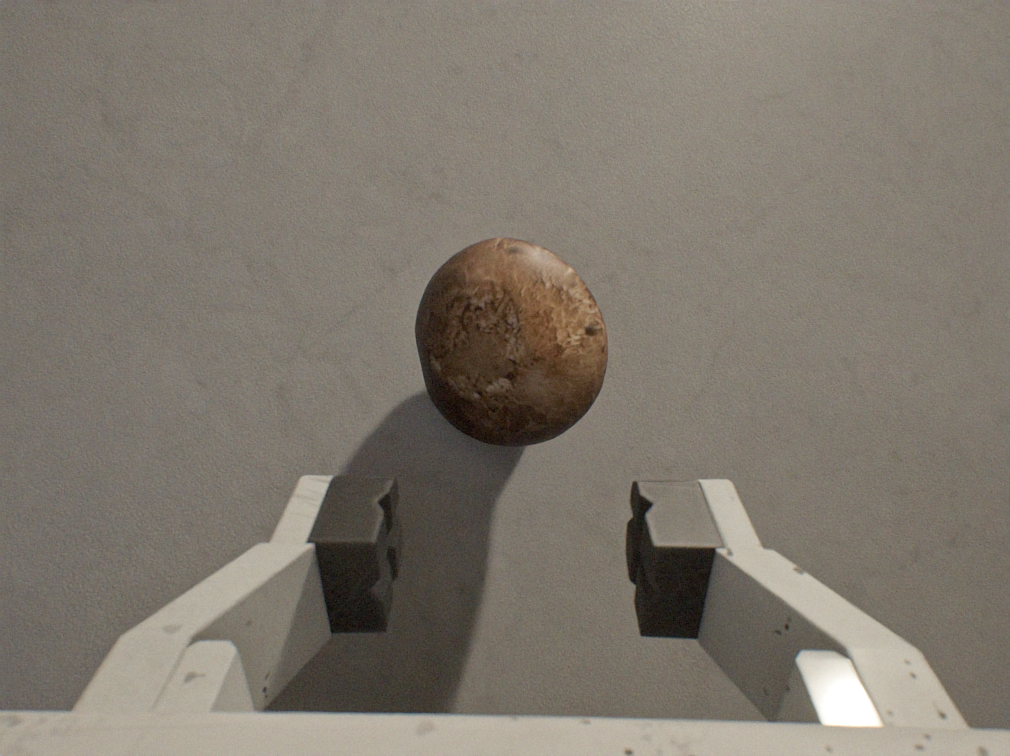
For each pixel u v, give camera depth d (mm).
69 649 157
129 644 74
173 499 165
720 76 199
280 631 88
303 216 181
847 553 175
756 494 176
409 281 180
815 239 191
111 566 161
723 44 201
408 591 165
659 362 181
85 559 161
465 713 161
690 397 180
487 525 170
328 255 180
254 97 187
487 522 170
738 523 93
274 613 86
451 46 194
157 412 169
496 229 185
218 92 186
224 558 164
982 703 171
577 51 197
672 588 93
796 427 181
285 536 91
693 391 180
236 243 178
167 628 76
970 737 57
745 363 183
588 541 171
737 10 204
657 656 167
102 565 161
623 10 201
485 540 169
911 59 205
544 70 195
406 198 184
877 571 175
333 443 171
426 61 193
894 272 191
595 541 171
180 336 173
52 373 169
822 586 82
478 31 196
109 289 174
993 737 57
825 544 175
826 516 177
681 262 187
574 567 169
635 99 195
